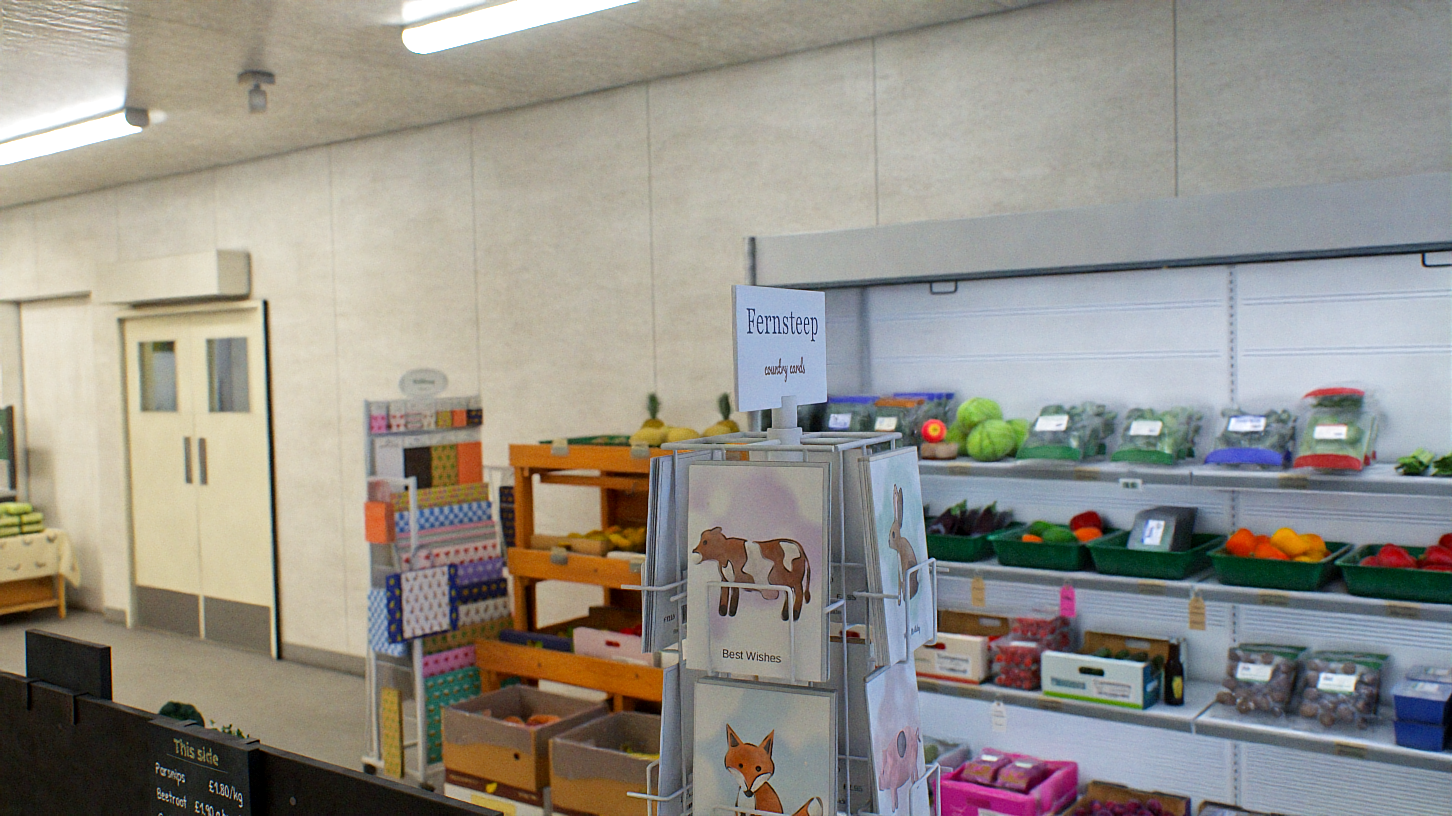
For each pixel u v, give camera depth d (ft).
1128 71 14.155
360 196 22.403
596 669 15.540
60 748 6.025
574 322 19.432
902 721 3.851
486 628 17.573
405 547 16.971
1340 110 12.881
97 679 5.910
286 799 4.922
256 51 16.001
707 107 17.707
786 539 3.505
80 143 20.594
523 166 19.933
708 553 3.613
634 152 18.547
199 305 25.486
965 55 15.328
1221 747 12.520
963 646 12.698
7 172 25.159
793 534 3.496
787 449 3.563
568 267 19.453
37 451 31.267
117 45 15.532
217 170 25.048
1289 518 12.039
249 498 24.989
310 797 4.826
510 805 14.649
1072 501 13.322
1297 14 13.080
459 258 20.927
